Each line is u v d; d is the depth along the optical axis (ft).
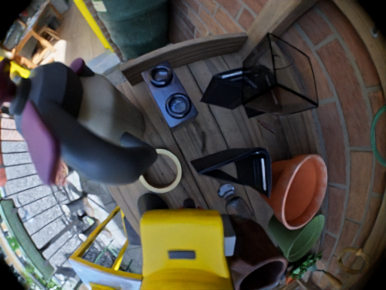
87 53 3.224
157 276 0.223
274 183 0.707
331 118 0.599
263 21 0.528
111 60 3.414
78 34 3.015
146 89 0.892
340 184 0.633
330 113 0.592
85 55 3.217
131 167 0.228
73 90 0.237
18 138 2.063
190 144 0.942
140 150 0.313
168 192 0.931
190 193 0.951
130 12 1.049
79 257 0.947
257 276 0.541
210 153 0.961
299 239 0.849
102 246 3.496
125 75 0.695
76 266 0.771
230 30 1.059
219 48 0.832
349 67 0.284
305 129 0.794
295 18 0.370
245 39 0.776
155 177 0.917
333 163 0.686
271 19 0.467
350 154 0.497
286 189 0.559
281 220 0.587
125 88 0.870
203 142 0.953
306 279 0.971
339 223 0.620
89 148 0.169
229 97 0.762
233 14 0.846
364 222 0.303
